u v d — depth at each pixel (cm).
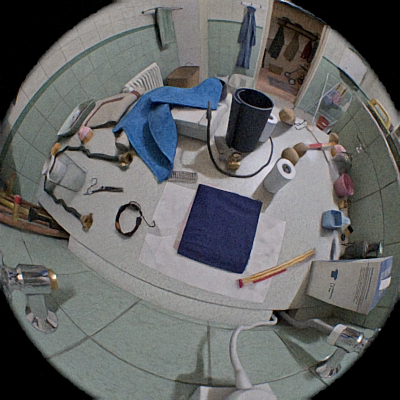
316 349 7.4
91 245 26.2
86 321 8.8
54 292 8.6
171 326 17.2
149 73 77.3
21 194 20.4
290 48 115.1
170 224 27.3
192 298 23.6
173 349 11.4
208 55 126.0
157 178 29.2
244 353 11.9
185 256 25.1
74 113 40.6
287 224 26.6
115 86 62.1
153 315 18.9
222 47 106.6
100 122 35.8
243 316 21.8
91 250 26.0
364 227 17.9
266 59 188.8
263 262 24.7
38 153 27.6
